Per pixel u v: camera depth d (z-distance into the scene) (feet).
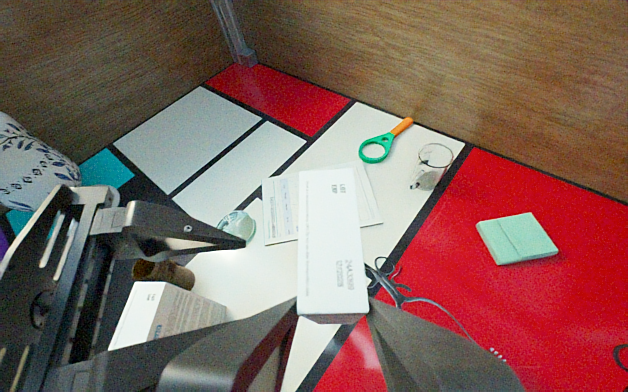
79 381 0.355
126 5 1.731
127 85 1.962
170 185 1.731
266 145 1.836
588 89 1.089
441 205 1.411
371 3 1.415
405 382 0.304
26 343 0.401
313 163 1.690
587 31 0.974
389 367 0.321
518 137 1.416
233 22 2.239
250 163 1.757
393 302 1.169
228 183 1.681
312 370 1.063
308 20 1.768
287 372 1.069
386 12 1.397
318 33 1.791
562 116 1.216
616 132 1.130
